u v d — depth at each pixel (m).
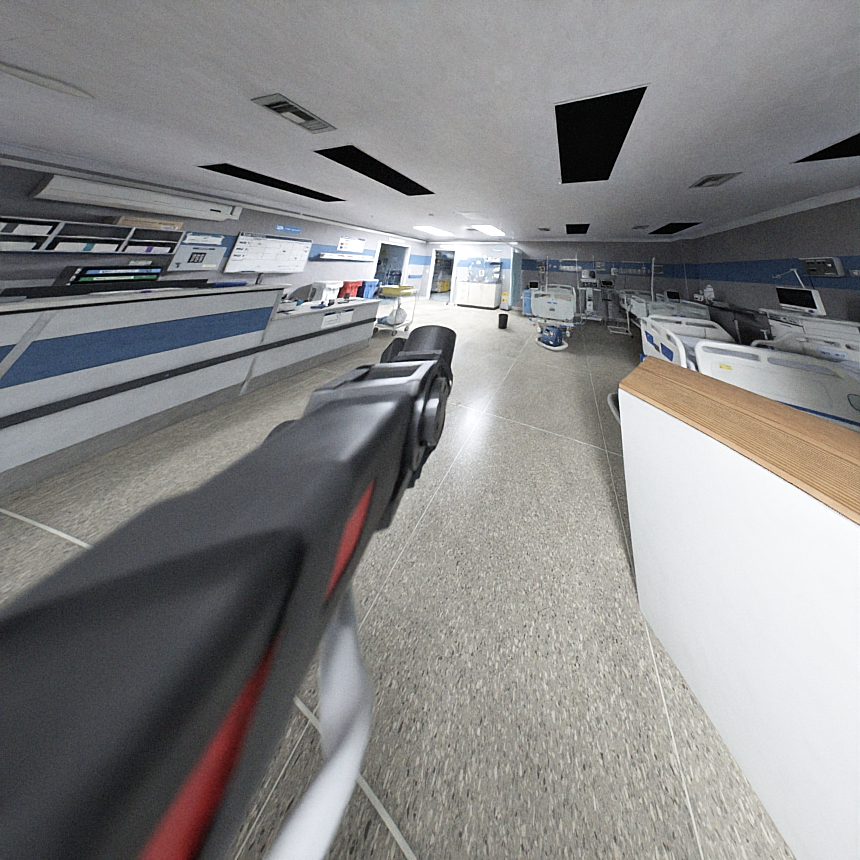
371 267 5.759
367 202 3.646
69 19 1.154
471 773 0.655
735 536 0.703
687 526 0.781
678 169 2.020
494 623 0.815
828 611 0.604
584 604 0.863
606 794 0.652
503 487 1.202
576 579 0.912
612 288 5.125
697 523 0.764
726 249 3.946
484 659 0.763
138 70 1.363
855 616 0.583
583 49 0.986
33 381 1.396
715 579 0.730
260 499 0.056
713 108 1.299
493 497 1.153
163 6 1.016
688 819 0.652
